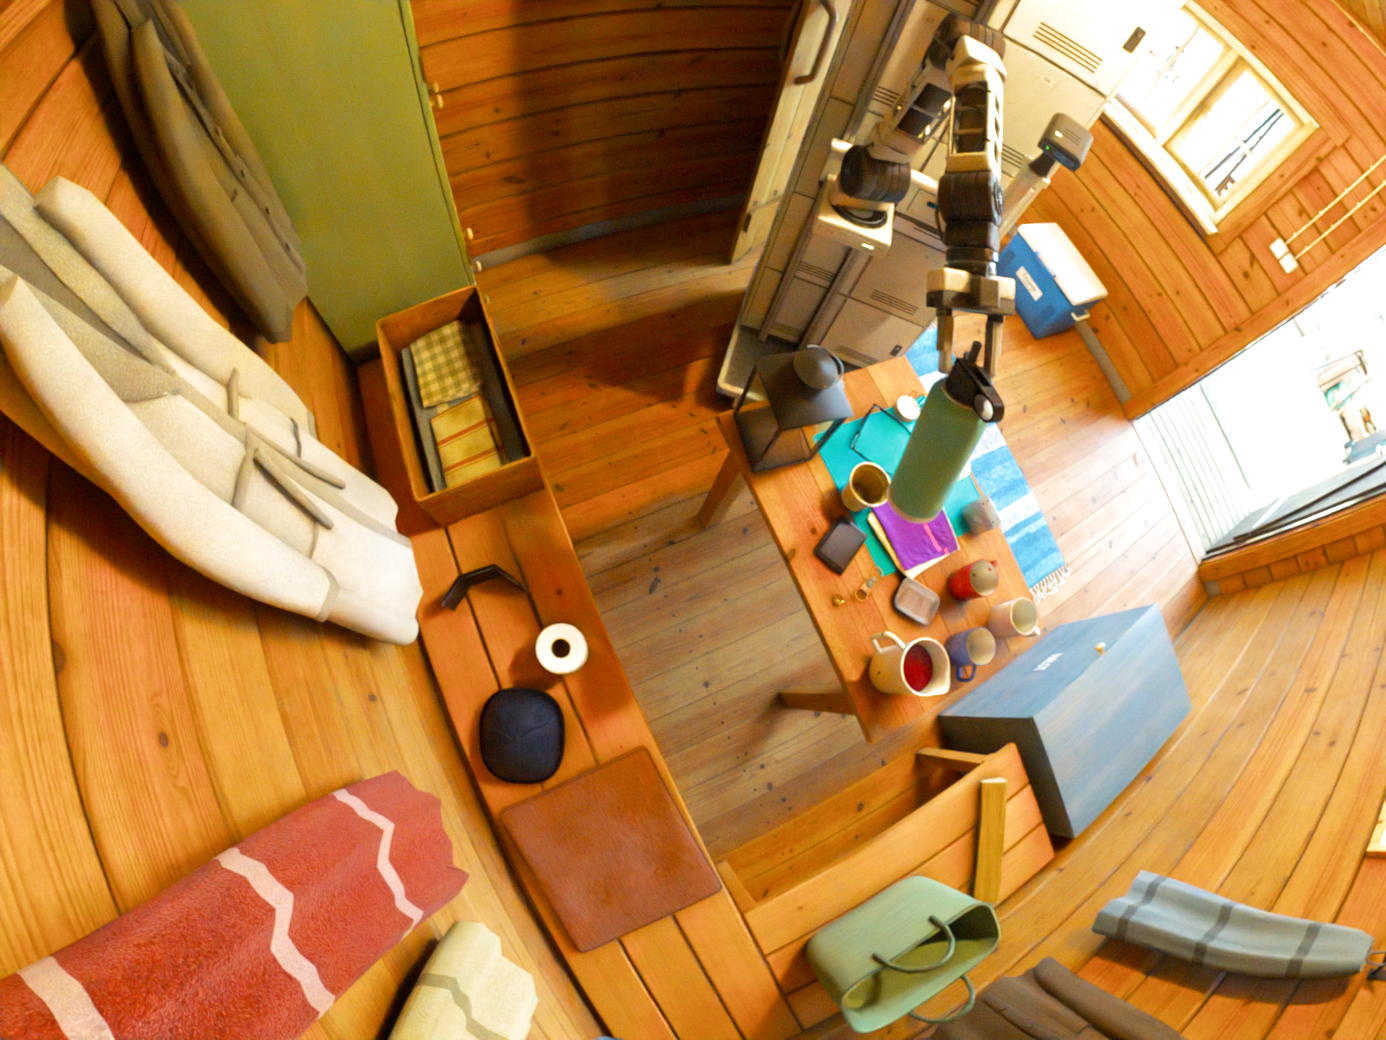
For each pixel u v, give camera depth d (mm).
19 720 159
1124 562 2011
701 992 972
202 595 441
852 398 1241
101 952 111
